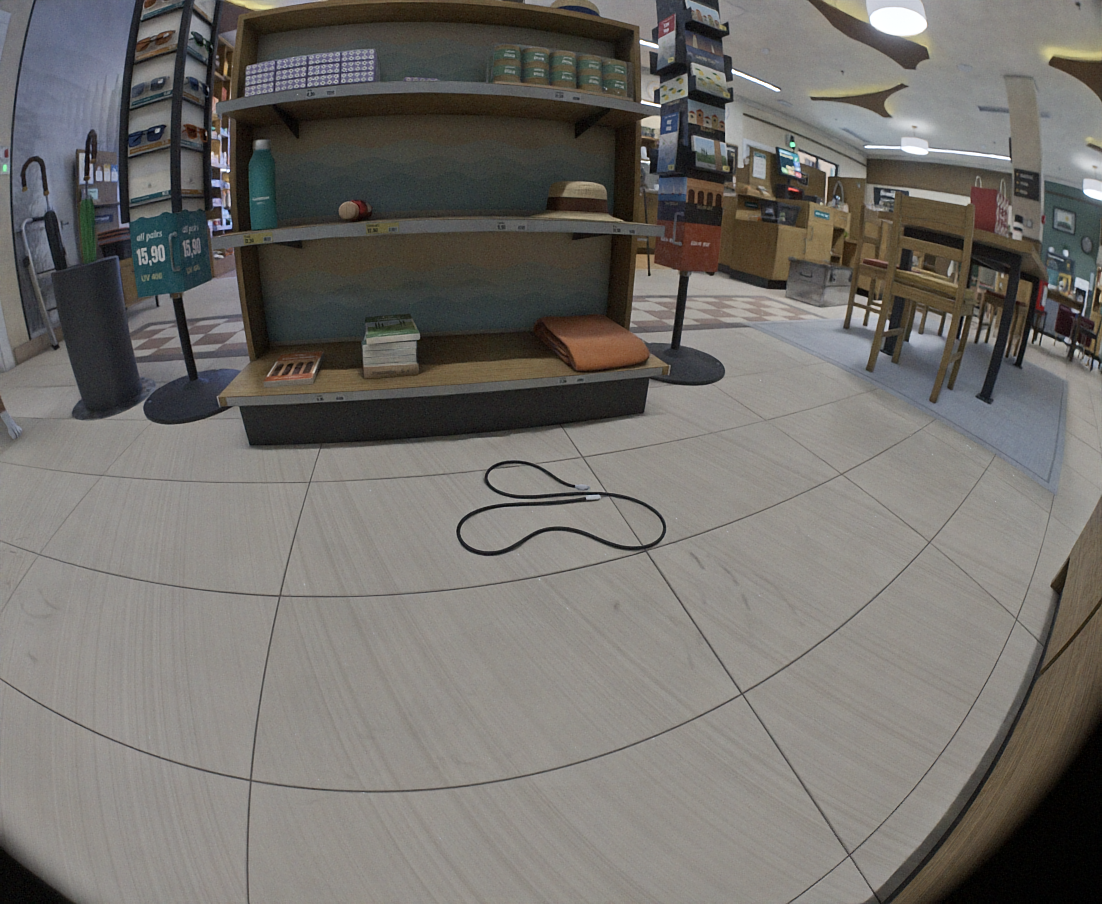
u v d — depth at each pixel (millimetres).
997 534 374
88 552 446
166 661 327
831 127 5516
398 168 1053
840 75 3317
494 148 1089
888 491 647
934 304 996
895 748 154
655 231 954
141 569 465
